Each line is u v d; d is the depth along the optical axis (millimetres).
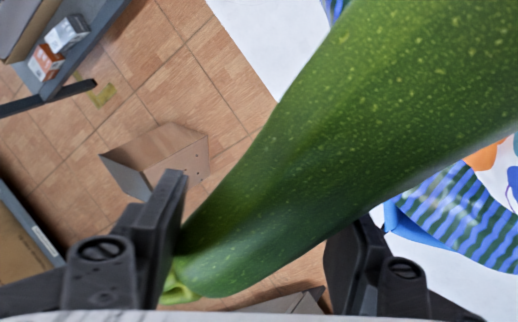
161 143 1530
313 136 94
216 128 1591
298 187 103
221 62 1461
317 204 105
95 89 1806
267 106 1449
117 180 1502
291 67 449
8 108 1503
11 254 2232
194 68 1524
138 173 1366
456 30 70
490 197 247
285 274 1741
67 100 1920
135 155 1445
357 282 119
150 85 1653
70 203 2258
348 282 122
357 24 84
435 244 291
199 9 1415
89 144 1978
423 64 75
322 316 79
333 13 244
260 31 449
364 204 105
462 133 82
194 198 1803
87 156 2022
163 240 104
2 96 2139
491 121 79
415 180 100
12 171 2395
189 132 1621
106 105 1815
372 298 112
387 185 98
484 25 68
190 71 1537
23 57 1527
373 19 81
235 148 1589
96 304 77
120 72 1698
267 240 119
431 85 76
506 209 240
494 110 77
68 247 2459
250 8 443
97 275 85
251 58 467
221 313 73
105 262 89
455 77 73
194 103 1590
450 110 78
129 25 1579
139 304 99
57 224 2409
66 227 2377
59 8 1361
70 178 2162
